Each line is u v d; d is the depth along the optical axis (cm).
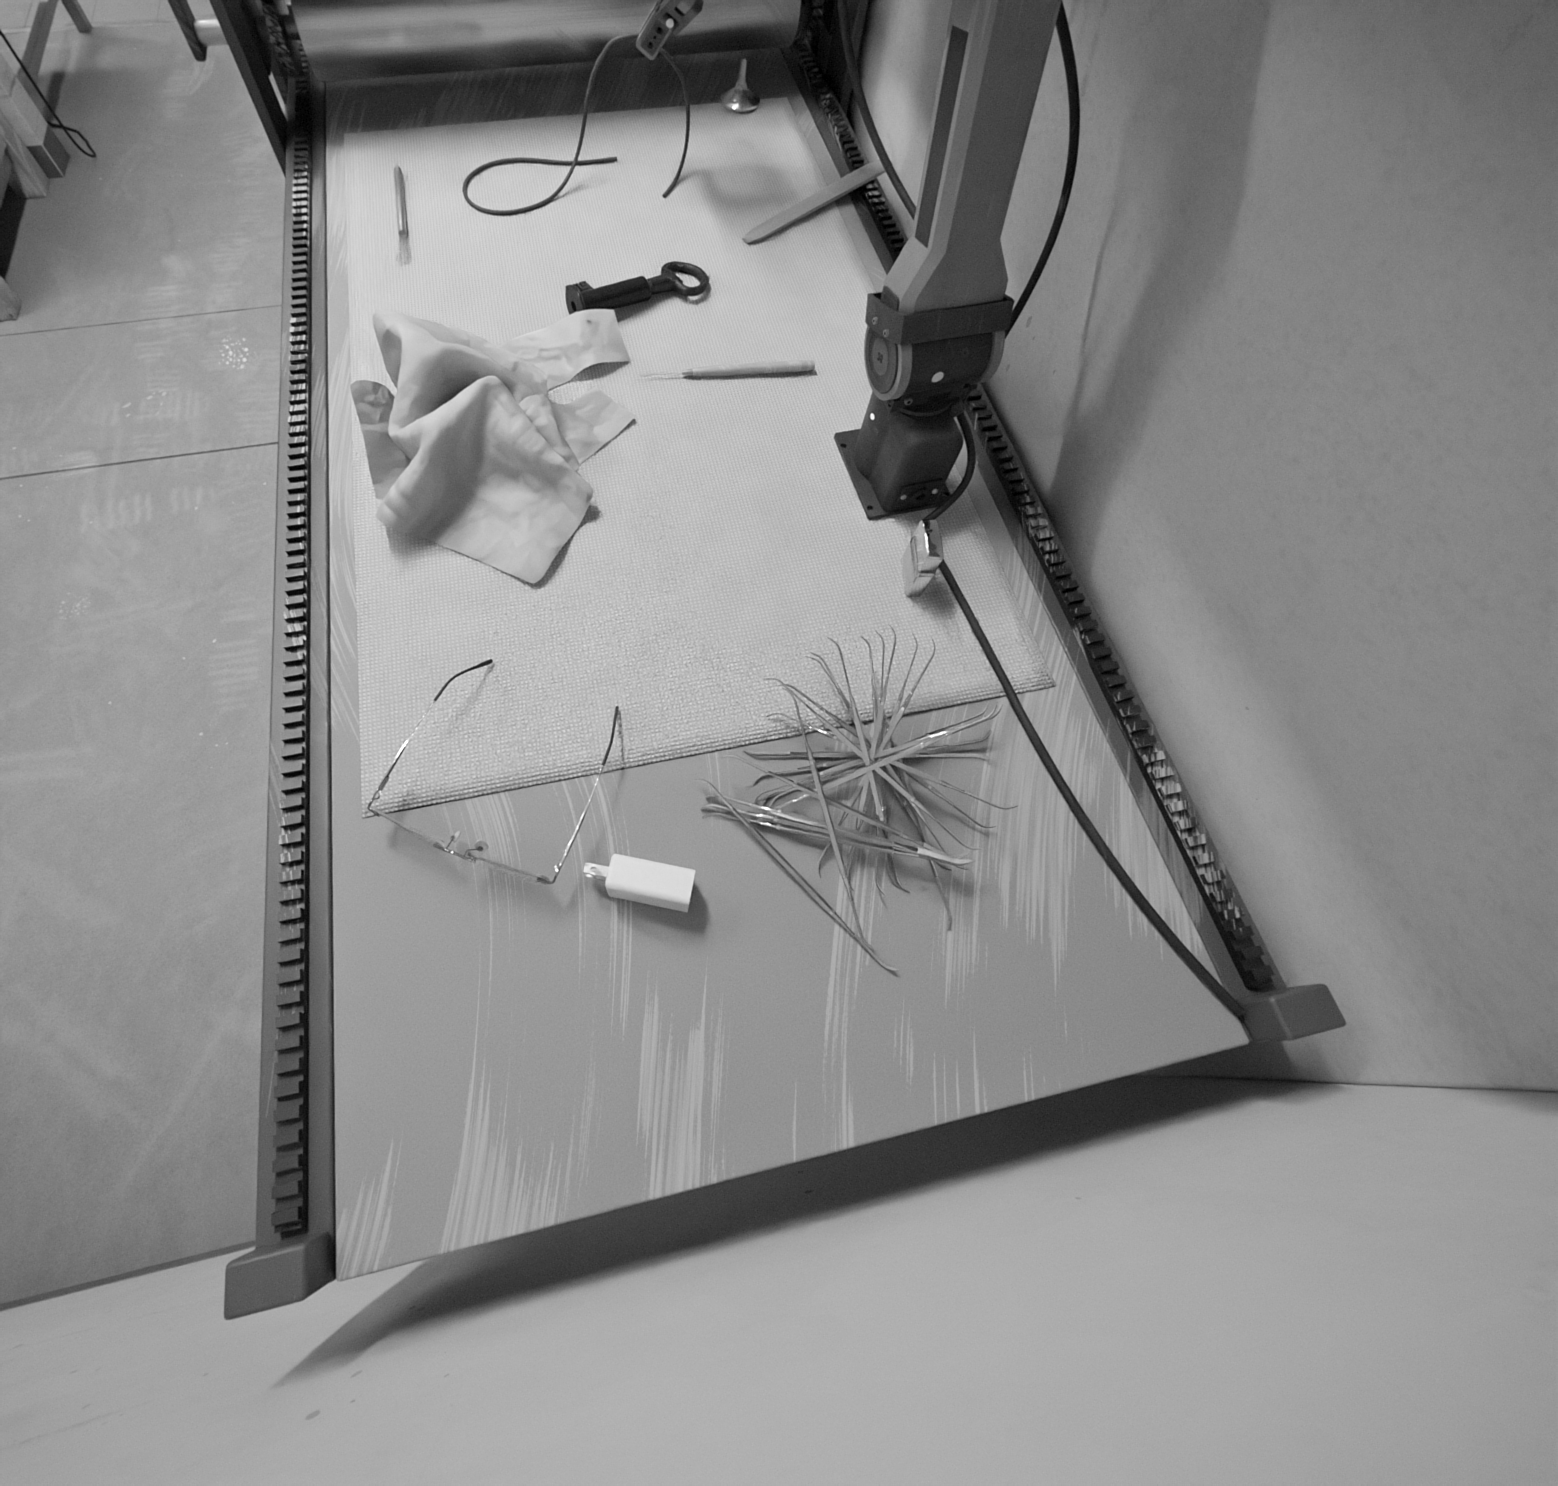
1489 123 34.7
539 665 58.1
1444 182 36.7
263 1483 29.2
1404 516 41.0
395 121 87.9
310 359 71.5
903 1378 25.5
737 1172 44.4
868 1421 23.4
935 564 57.9
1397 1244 26.7
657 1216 61.0
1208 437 52.5
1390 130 38.6
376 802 53.0
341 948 48.9
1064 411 66.7
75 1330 72.3
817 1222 47.7
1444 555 39.5
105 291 194.6
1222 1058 61.3
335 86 90.5
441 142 86.2
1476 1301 22.1
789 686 54.3
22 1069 119.1
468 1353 38.7
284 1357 46.0
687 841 52.7
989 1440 21.0
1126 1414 20.7
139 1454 35.5
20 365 182.6
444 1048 46.6
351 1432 32.1
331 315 73.8
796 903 51.2
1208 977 49.4
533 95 91.2
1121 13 53.5
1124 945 50.8
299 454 65.4
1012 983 49.5
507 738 55.4
